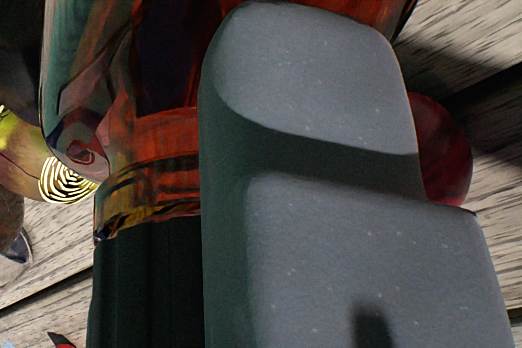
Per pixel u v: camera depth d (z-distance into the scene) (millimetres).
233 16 91
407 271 67
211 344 71
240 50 87
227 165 79
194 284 96
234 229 71
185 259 98
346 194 71
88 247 768
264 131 80
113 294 104
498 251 453
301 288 64
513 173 421
